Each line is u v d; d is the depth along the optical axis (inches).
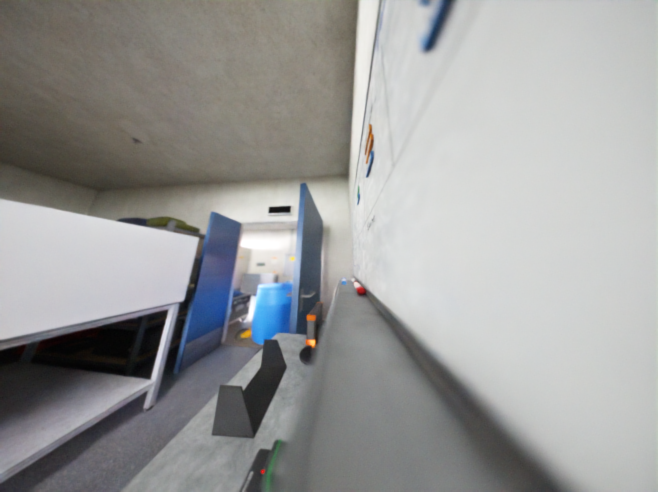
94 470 24.30
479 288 2.19
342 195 71.64
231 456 9.84
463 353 2.49
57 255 23.18
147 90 39.30
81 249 25.30
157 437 29.03
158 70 35.21
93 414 27.29
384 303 7.31
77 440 28.37
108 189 92.54
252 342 64.96
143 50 31.93
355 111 30.72
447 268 2.86
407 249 4.66
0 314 19.33
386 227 6.93
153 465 9.35
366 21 16.00
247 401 13.70
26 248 20.93
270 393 14.58
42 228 22.04
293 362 19.44
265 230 191.21
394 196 5.83
